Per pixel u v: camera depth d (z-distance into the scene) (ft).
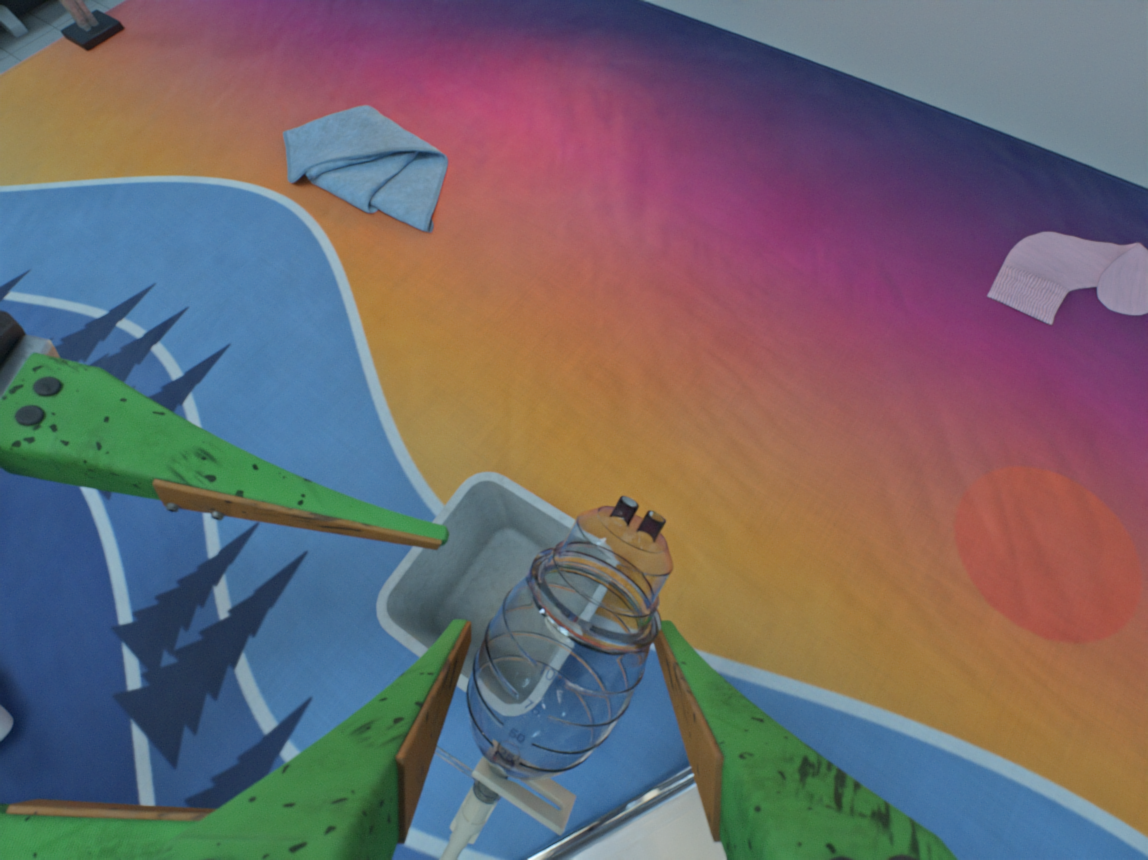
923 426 1.508
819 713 1.224
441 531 0.463
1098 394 1.528
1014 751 1.176
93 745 1.250
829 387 1.571
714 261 1.781
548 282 1.770
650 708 1.243
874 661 1.265
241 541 1.445
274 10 2.523
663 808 1.158
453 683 0.400
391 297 1.770
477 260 1.821
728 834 0.266
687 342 1.653
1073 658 1.248
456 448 1.535
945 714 1.212
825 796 0.244
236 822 0.221
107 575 1.420
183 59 2.389
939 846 0.214
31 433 0.360
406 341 1.695
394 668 1.299
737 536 1.401
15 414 0.359
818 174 1.930
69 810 0.297
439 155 2.022
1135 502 1.394
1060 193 1.854
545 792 0.479
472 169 2.007
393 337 1.703
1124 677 1.226
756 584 1.349
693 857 1.119
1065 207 1.826
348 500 0.438
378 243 1.871
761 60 2.215
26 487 1.536
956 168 1.920
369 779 0.253
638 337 1.668
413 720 0.310
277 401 1.623
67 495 1.521
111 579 1.415
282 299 1.785
